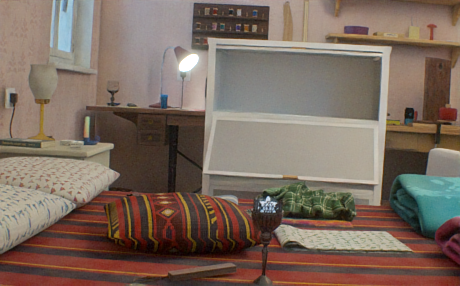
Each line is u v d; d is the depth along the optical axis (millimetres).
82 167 1859
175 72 4027
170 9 3998
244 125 2785
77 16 3821
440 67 3627
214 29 3945
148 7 4002
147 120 3565
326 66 3073
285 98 3109
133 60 4029
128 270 1176
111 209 1428
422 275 1228
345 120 2751
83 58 3838
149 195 1427
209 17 3979
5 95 2502
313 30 3980
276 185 2810
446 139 3427
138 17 4008
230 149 2717
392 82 3987
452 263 1331
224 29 3981
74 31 3792
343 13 3966
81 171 1802
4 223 1126
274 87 3113
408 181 1888
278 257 1341
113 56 4031
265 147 2707
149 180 4082
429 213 1597
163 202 1350
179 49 3798
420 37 3960
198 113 3540
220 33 3984
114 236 1241
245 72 3127
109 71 4039
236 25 3952
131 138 4066
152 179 4081
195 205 1348
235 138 2746
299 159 2658
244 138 2746
